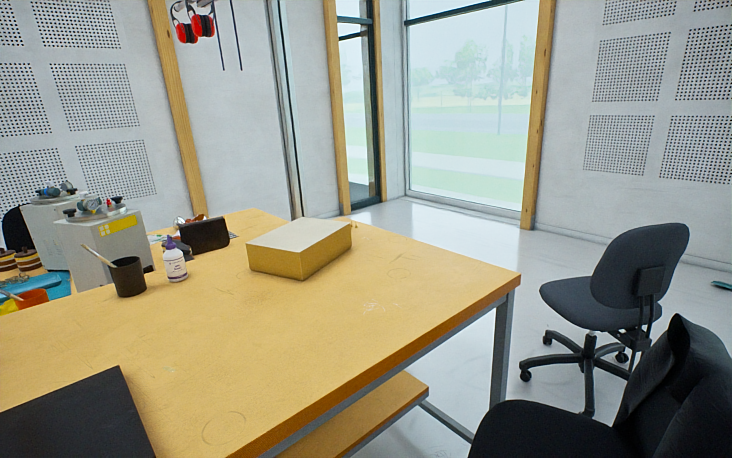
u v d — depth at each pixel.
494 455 1.050
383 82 4.941
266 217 2.351
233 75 3.713
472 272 1.193
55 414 0.680
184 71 3.431
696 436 0.656
